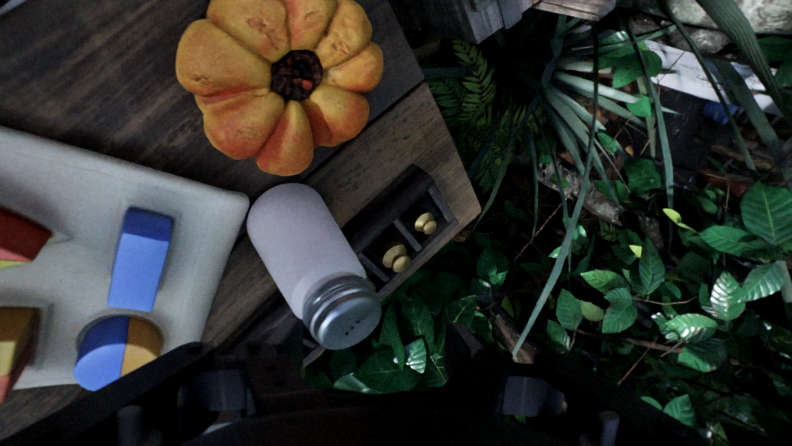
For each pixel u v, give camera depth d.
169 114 0.169
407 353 0.814
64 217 0.153
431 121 0.273
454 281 1.021
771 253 0.489
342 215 0.277
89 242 0.165
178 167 0.187
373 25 0.204
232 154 0.178
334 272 0.182
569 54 1.105
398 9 0.588
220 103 0.163
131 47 0.142
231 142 0.169
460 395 0.074
